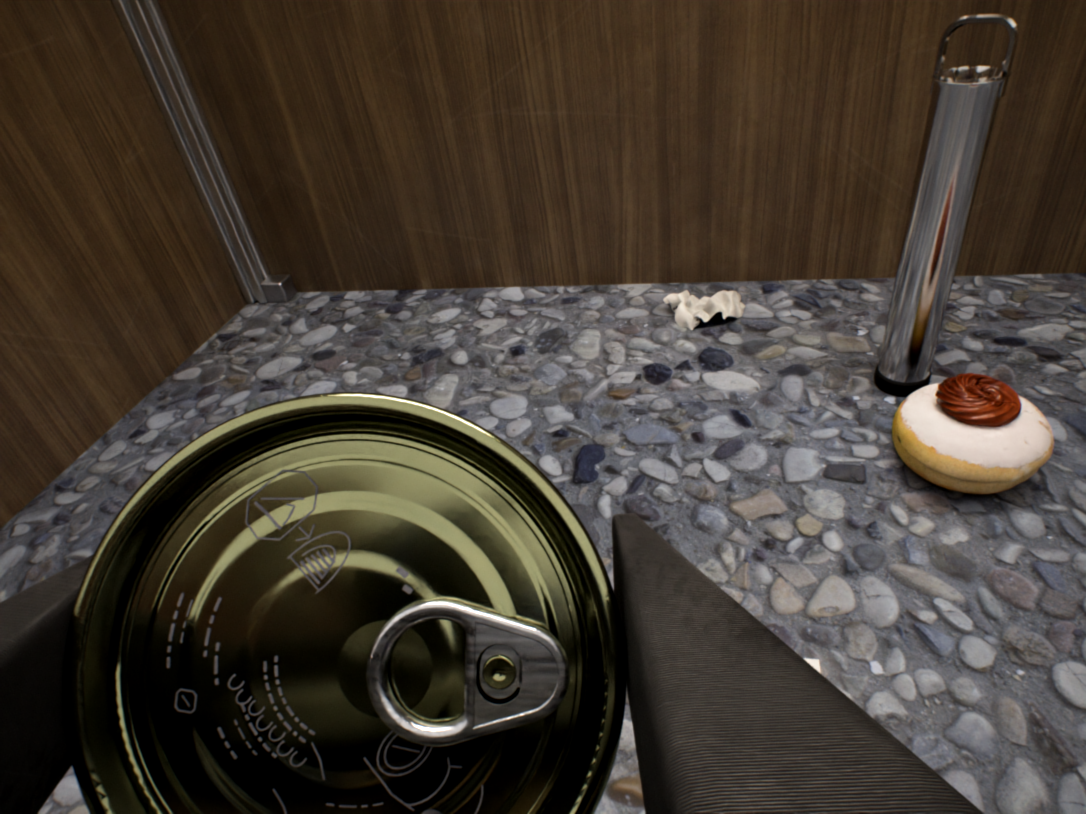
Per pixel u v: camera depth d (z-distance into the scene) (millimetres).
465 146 709
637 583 93
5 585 520
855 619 396
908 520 448
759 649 78
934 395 467
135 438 658
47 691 95
